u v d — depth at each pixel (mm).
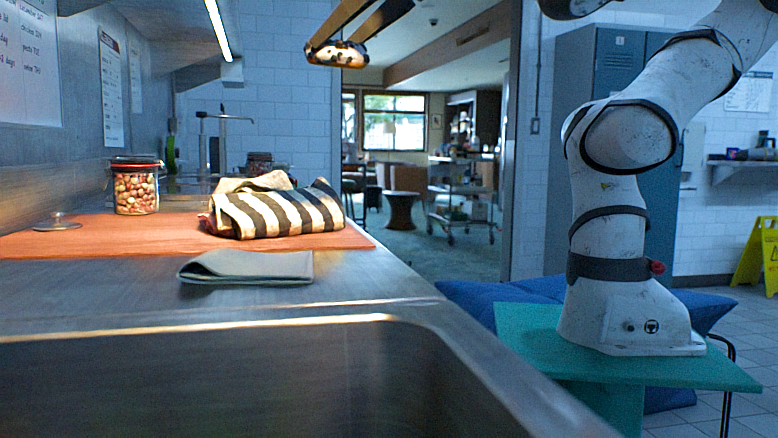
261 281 561
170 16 1643
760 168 4248
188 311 466
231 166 3291
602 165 856
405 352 458
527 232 3831
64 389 408
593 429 277
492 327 2110
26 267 612
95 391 413
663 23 3875
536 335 905
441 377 416
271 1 3224
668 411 2225
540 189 3812
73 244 736
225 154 2481
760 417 2187
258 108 3285
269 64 3267
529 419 290
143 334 418
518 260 3829
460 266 4861
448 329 429
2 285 535
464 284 2542
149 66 2031
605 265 841
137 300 492
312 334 450
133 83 1762
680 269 4190
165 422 427
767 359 2799
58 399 407
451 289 2530
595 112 831
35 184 927
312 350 451
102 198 1327
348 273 608
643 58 3367
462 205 6486
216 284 552
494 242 6116
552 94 3730
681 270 4194
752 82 4112
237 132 3274
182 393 428
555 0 621
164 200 1224
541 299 2402
